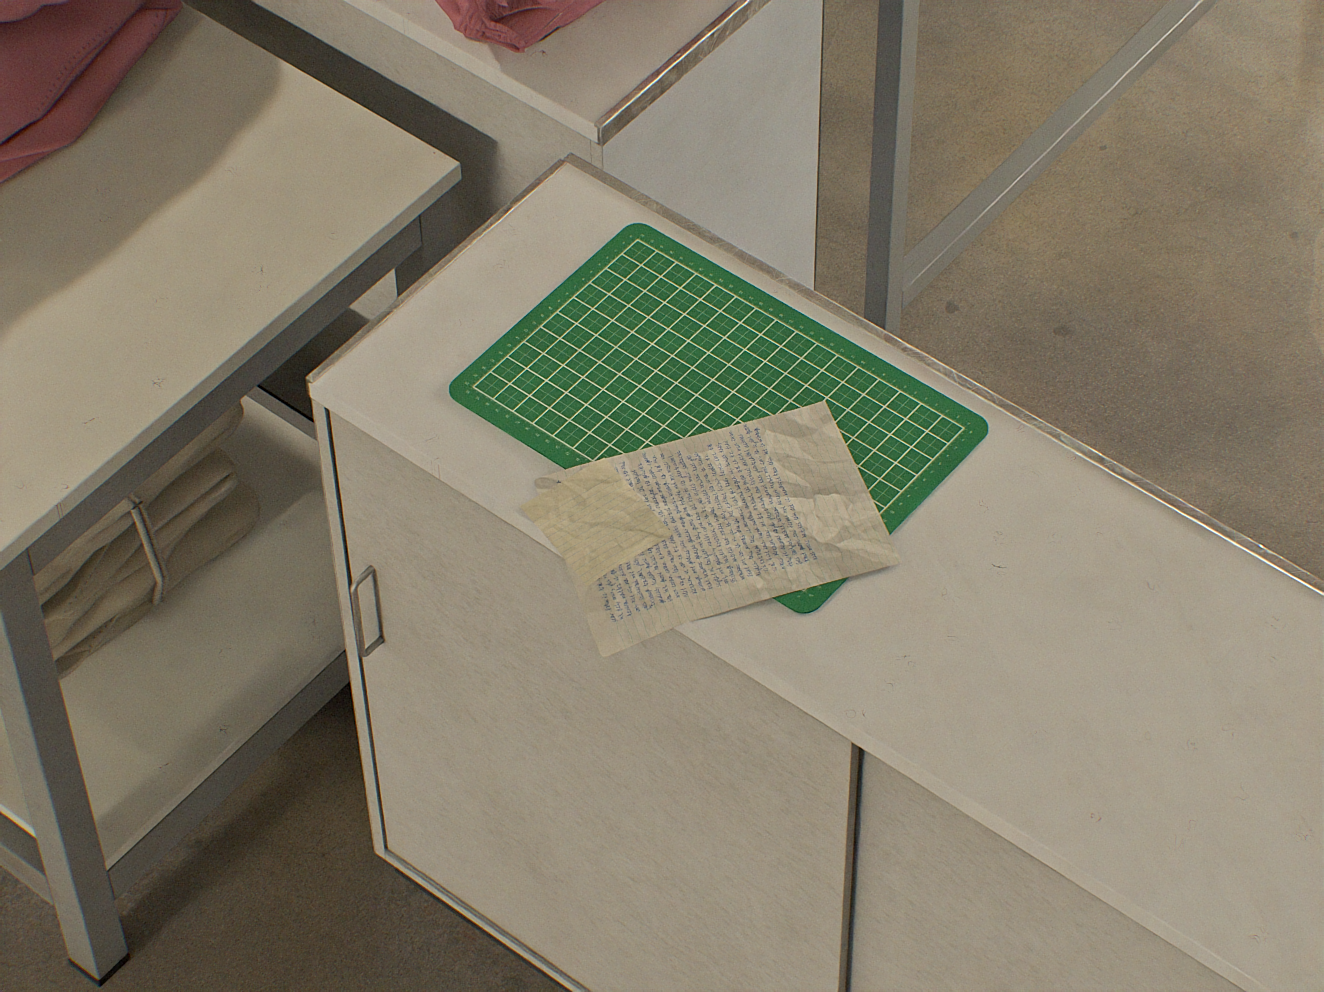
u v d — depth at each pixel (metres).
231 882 3.977
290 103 3.677
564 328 3.315
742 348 3.294
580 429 3.230
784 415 3.236
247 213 3.569
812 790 3.142
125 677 3.925
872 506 3.162
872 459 3.200
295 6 3.751
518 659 3.372
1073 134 4.486
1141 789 2.954
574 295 3.343
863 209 4.681
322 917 3.944
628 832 3.453
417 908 3.951
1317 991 2.818
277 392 4.372
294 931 3.932
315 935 3.928
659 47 3.579
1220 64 4.862
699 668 3.138
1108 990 3.052
